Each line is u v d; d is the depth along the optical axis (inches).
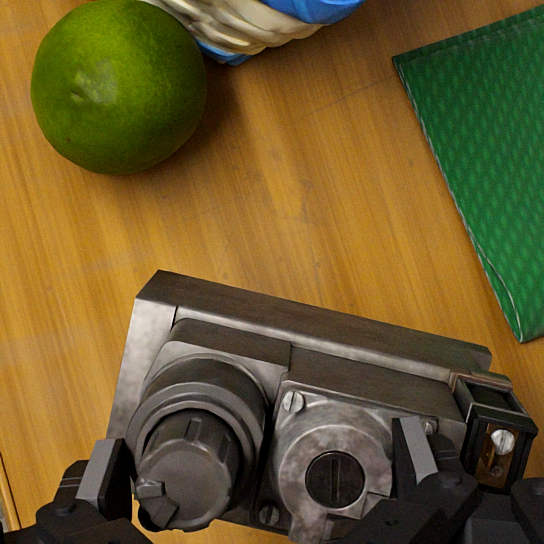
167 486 10.31
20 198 19.24
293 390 11.67
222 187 20.26
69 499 9.77
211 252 19.95
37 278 19.03
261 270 20.13
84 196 19.55
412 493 9.51
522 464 11.96
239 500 11.33
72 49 17.32
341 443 11.29
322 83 21.23
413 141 21.48
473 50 22.01
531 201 21.60
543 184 21.79
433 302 20.89
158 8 18.17
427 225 21.19
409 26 21.99
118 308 19.30
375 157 21.20
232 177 20.35
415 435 10.77
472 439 11.94
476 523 9.42
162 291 13.99
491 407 12.20
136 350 13.49
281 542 19.20
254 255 20.15
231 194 20.28
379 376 13.00
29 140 19.49
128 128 17.38
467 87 21.80
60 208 19.39
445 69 21.76
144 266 19.57
